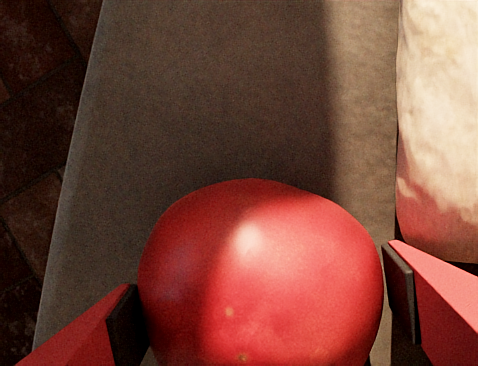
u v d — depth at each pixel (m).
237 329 0.155
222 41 0.199
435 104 0.160
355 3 0.191
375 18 0.191
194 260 0.161
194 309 0.159
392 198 0.201
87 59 1.134
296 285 0.156
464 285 0.129
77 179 0.214
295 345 0.155
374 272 0.171
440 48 0.158
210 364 0.161
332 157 0.201
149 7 0.200
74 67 1.140
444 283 0.133
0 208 1.212
